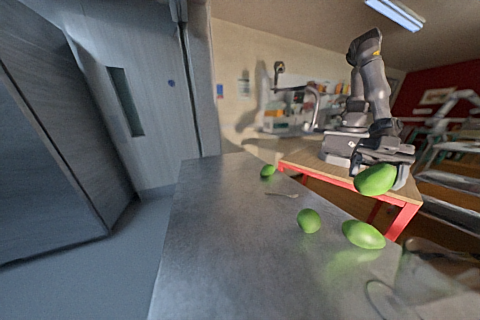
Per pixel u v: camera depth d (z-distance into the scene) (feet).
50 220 3.147
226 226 1.082
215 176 1.963
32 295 2.780
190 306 0.632
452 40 6.501
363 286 0.698
